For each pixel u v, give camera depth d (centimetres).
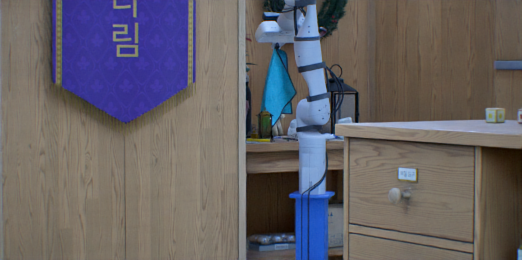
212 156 431.7
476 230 267.6
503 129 275.5
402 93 549.5
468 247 269.8
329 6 547.8
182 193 426.4
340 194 547.6
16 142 396.0
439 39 528.1
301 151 463.1
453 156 273.5
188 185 427.5
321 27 538.6
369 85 568.9
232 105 435.0
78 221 407.6
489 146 261.7
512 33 469.7
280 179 544.5
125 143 415.2
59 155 403.6
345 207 306.6
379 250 295.9
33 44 397.8
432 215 279.7
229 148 435.0
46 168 401.4
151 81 414.1
